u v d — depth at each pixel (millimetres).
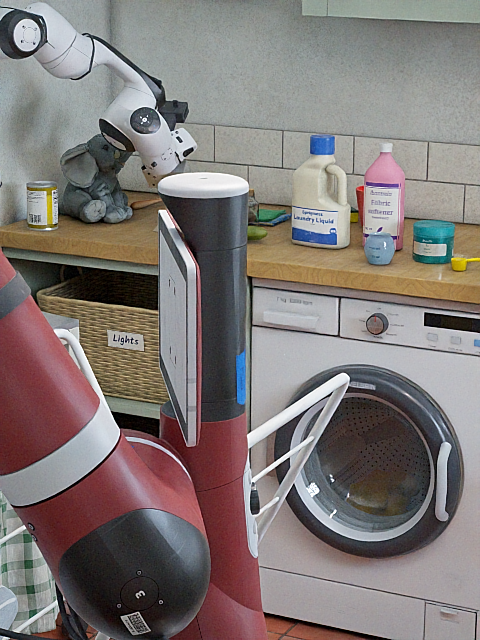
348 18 4105
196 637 1525
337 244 3783
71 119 4289
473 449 3601
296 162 4250
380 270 3584
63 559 1298
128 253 3820
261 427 2127
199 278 1366
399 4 3713
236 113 4304
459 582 3691
